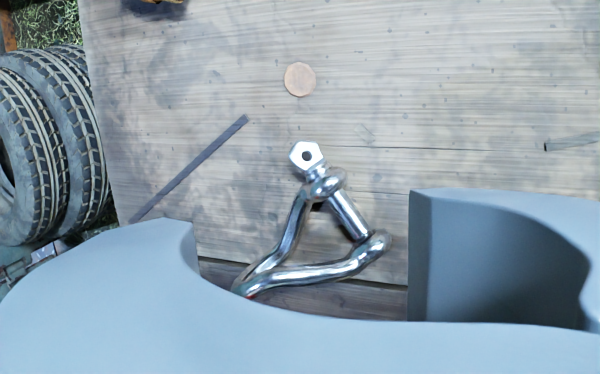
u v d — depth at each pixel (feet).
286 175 0.622
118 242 0.244
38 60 3.630
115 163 0.754
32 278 0.182
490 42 0.466
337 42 0.536
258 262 0.631
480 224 0.251
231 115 0.628
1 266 4.920
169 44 0.634
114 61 0.687
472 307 0.267
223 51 0.602
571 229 0.182
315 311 0.674
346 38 0.530
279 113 0.597
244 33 0.581
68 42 4.570
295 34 0.554
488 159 0.506
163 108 0.674
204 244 0.726
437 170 0.535
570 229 0.182
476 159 0.512
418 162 0.541
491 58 0.471
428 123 0.522
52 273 0.187
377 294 0.621
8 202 4.173
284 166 0.619
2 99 3.228
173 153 0.693
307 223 0.633
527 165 0.490
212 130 0.649
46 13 4.586
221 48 0.602
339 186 0.547
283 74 0.577
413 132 0.532
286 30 0.557
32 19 4.707
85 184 3.711
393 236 0.585
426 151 0.533
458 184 0.529
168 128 0.682
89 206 3.901
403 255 0.588
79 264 0.197
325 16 0.531
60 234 4.091
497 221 0.236
